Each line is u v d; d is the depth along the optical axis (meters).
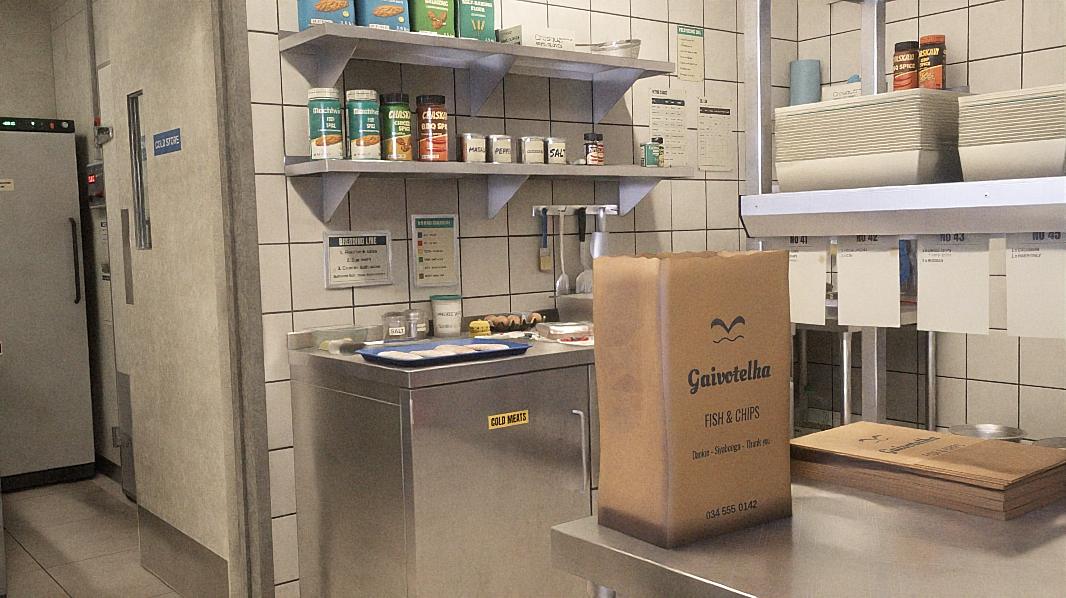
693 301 1.033
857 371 4.255
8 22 5.462
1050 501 1.157
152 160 3.386
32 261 4.975
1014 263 1.016
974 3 3.756
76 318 5.111
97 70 4.640
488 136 3.158
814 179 1.217
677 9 3.908
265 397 2.912
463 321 3.318
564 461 2.730
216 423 3.083
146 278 3.524
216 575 3.167
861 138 1.160
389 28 2.882
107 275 4.994
